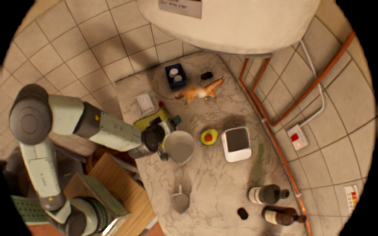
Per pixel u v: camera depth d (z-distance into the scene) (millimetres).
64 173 1442
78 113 287
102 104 1062
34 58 506
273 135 713
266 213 581
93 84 869
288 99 551
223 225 634
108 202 577
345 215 309
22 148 210
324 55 316
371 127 213
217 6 175
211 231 626
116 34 666
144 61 900
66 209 336
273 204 652
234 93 877
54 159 1052
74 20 491
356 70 225
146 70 955
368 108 215
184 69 946
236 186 700
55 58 588
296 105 493
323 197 446
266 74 628
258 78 661
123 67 870
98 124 334
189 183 716
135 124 824
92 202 502
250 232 610
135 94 895
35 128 216
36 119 213
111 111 1177
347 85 271
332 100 343
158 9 218
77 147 1406
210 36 226
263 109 720
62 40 536
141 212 730
